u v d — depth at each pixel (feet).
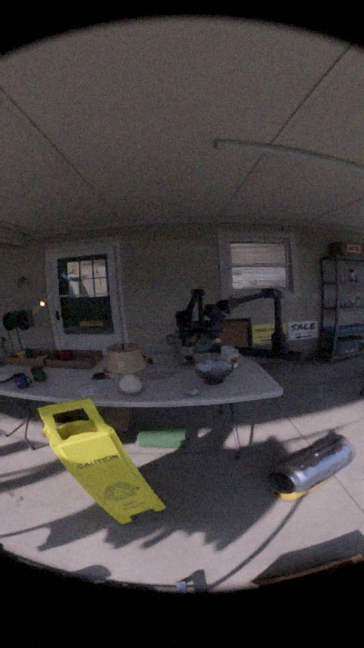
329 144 2.662
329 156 3.129
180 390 3.598
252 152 3.237
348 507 1.374
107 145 2.943
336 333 8.418
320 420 4.711
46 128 1.930
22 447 3.408
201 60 0.814
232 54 0.646
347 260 9.196
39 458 3.159
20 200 4.656
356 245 8.005
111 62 0.704
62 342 8.978
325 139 2.514
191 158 3.800
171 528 1.564
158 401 3.208
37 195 4.635
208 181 5.111
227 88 1.448
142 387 3.729
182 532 1.458
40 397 3.083
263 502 2.138
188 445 4.310
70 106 1.522
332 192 5.192
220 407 5.770
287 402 6.039
